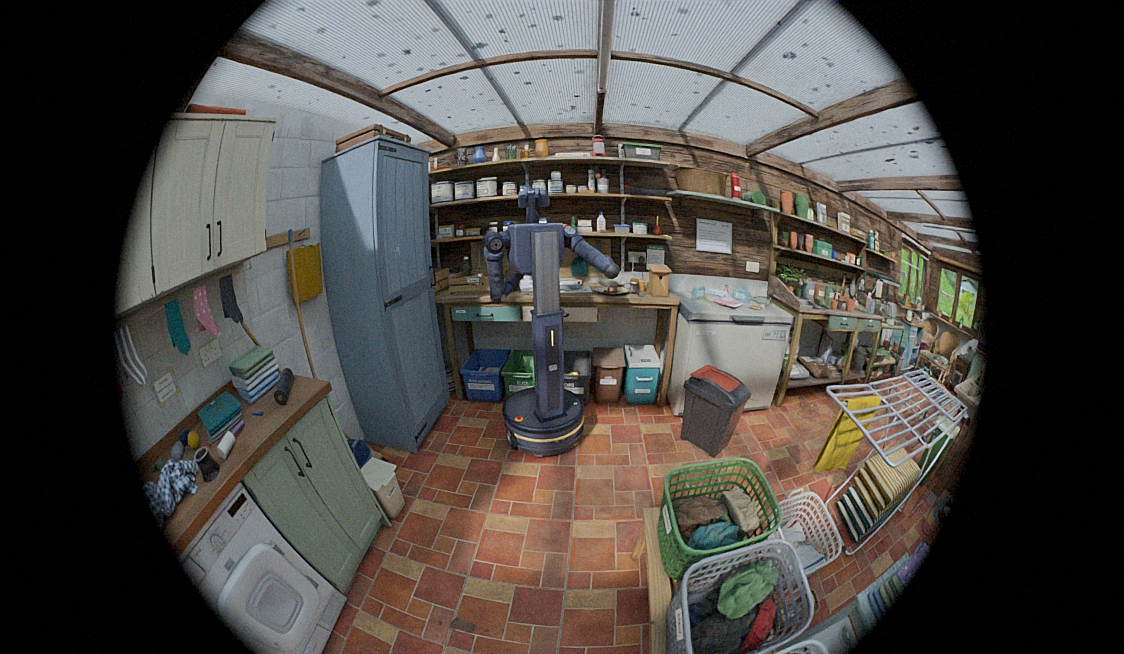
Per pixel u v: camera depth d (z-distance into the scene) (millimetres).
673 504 960
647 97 1536
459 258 2681
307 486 775
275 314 1155
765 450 1727
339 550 829
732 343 2000
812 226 2137
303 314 1401
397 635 638
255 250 748
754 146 1836
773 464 1572
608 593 985
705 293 2439
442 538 1287
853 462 1234
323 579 648
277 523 539
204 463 318
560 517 1473
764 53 604
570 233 1806
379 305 1581
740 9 379
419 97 1389
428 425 2097
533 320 1734
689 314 1971
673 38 770
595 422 2299
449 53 945
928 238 1267
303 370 1396
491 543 1293
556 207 2456
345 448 1074
